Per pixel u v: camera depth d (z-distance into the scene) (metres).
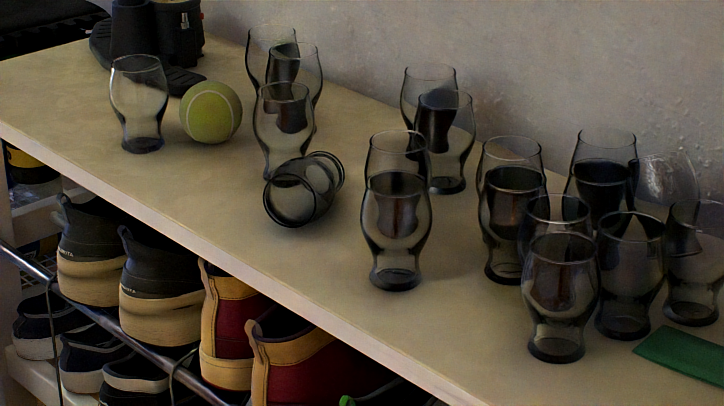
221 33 1.726
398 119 1.450
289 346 1.182
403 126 1.432
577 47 1.283
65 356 1.596
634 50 1.233
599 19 1.253
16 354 1.694
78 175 1.355
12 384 1.739
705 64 1.179
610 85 1.267
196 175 1.326
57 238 1.855
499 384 0.997
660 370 1.013
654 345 1.039
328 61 1.578
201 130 1.360
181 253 1.463
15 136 1.438
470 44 1.391
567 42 1.291
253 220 1.238
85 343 1.587
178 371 1.375
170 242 1.446
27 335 1.663
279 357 1.190
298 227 1.225
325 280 1.138
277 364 1.197
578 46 1.282
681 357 1.023
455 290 1.121
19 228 1.675
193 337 1.411
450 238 1.204
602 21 1.251
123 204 1.303
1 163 1.616
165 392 1.530
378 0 1.478
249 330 1.177
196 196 1.284
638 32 1.223
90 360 1.597
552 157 1.353
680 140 1.226
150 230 1.497
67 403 1.613
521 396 0.983
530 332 1.062
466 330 1.065
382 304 1.102
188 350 1.550
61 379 1.613
